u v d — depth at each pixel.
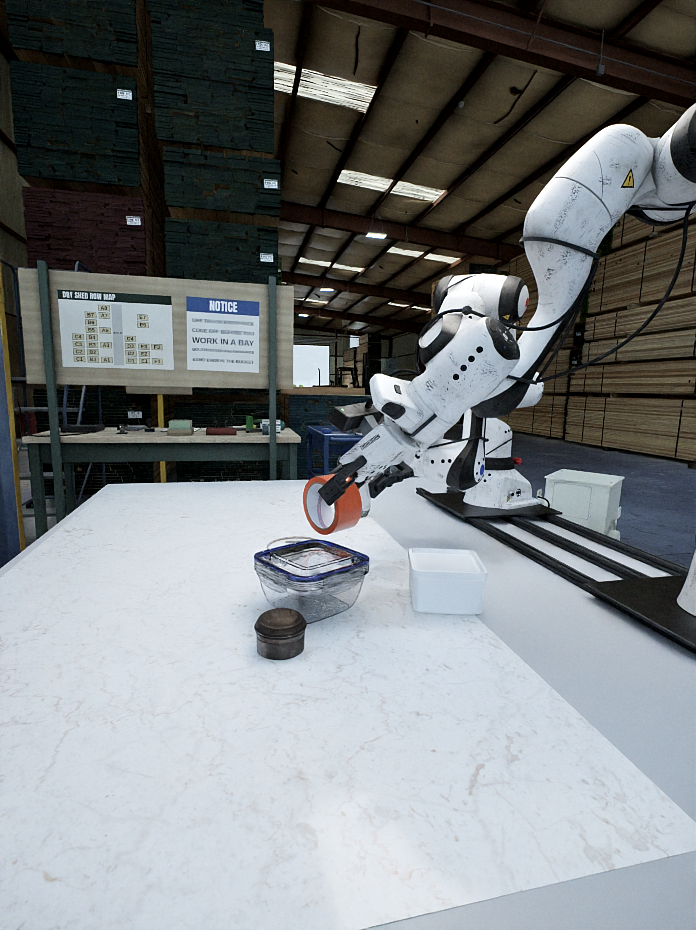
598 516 3.037
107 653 0.651
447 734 0.512
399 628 0.737
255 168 4.786
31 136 4.570
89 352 2.856
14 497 1.300
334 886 0.353
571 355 12.449
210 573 0.938
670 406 9.262
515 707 0.558
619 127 0.662
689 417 8.873
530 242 0.719
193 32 4.510
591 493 3.046
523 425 14.533
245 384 3.072
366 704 0.558
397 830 0.399
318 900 0.343
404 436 0.736
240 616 0.765
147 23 5.199
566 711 0.553
